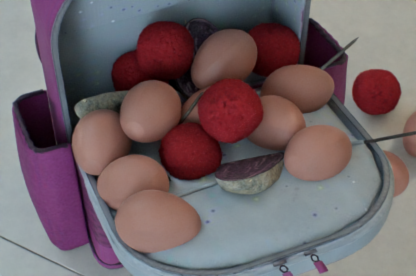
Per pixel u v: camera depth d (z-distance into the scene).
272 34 1.029
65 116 0.997
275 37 1.027
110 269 1.121
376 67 1.315
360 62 1.320
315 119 0.994
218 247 0.853
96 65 1.070
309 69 0.999
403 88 1.294
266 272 0.846
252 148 0.961
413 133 0.926
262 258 0.848
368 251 1.143
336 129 0.925
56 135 1.120
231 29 1.011
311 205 0.883
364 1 1.390
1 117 1.252
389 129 1.252
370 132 1.249
